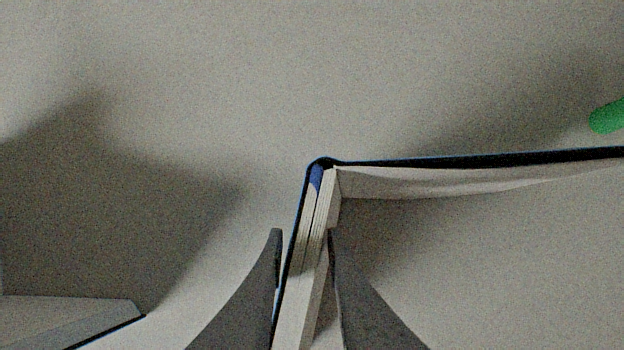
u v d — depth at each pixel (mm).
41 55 366
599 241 319
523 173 173
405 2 348
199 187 344
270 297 126
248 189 341
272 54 351
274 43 352
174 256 340
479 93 336
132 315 318
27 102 362
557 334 314
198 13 359
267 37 353
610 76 330
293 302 154
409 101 339
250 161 343
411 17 346
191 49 357
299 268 155
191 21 359
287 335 153
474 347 317
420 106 338
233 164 344
